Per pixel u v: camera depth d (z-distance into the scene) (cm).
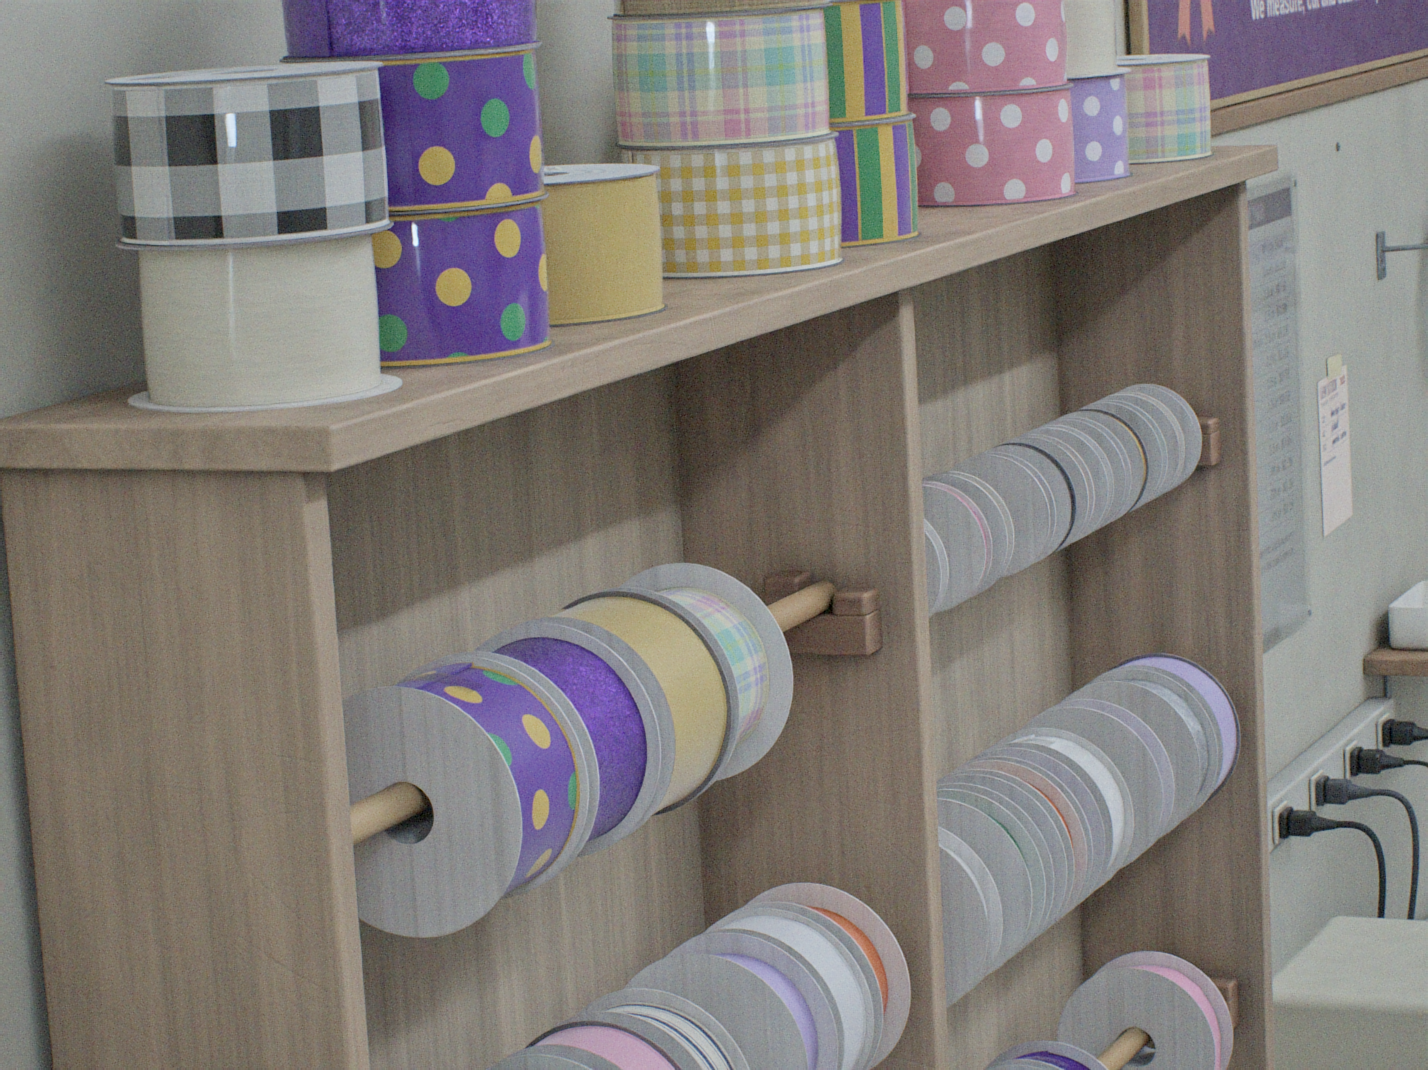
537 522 199.0
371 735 168.9
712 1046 189.6
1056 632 271.8
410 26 163.2
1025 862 228.1
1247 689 269.6
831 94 206.5
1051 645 270.9
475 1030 193.6
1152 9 288.9
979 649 257.9
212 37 172.4
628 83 196.5
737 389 212.1
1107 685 257.0
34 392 160.3
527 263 167.5
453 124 163.9
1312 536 331.0
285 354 155.1
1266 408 317.1
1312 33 329.0
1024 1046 246.7
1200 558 269.4
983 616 258.5
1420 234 364.0
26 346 159.7
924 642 211.1
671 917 214.5
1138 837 249.3
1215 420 266.2
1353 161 341.6
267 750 153.5
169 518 153.5
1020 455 237.2
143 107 153.5
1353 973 293.1
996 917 221.4
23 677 157.7
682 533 214.9
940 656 251.4
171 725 155.2
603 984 206.8
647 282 180.5
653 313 180.7
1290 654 325.4
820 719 213.4
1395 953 297.7
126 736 156.1
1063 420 247.0
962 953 220.0
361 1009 155.4
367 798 165.9
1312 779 322.2
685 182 195.2
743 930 201.4
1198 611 270.1
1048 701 270.6
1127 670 260.5
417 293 164.9
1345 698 341.8
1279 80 319.9
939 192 229.4
